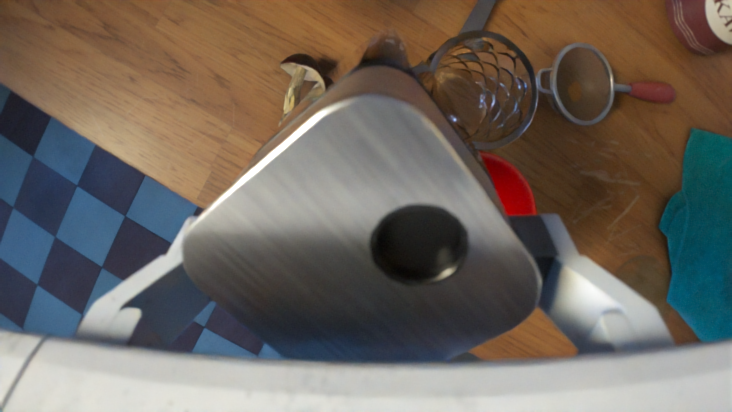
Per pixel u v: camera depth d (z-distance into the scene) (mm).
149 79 315
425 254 75
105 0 304
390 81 77
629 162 360
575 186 357
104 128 315
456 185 64
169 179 325
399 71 90
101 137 316
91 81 310
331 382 56
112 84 312
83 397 53
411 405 52
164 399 54
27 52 301
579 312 82
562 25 341
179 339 1239
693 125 364
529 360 58
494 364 58
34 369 56
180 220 1205
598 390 51
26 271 1171
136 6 308
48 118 1134
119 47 310
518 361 58
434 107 90
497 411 51
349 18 325
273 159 65
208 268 77
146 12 309
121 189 1179
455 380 56
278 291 79
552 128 349
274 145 86
